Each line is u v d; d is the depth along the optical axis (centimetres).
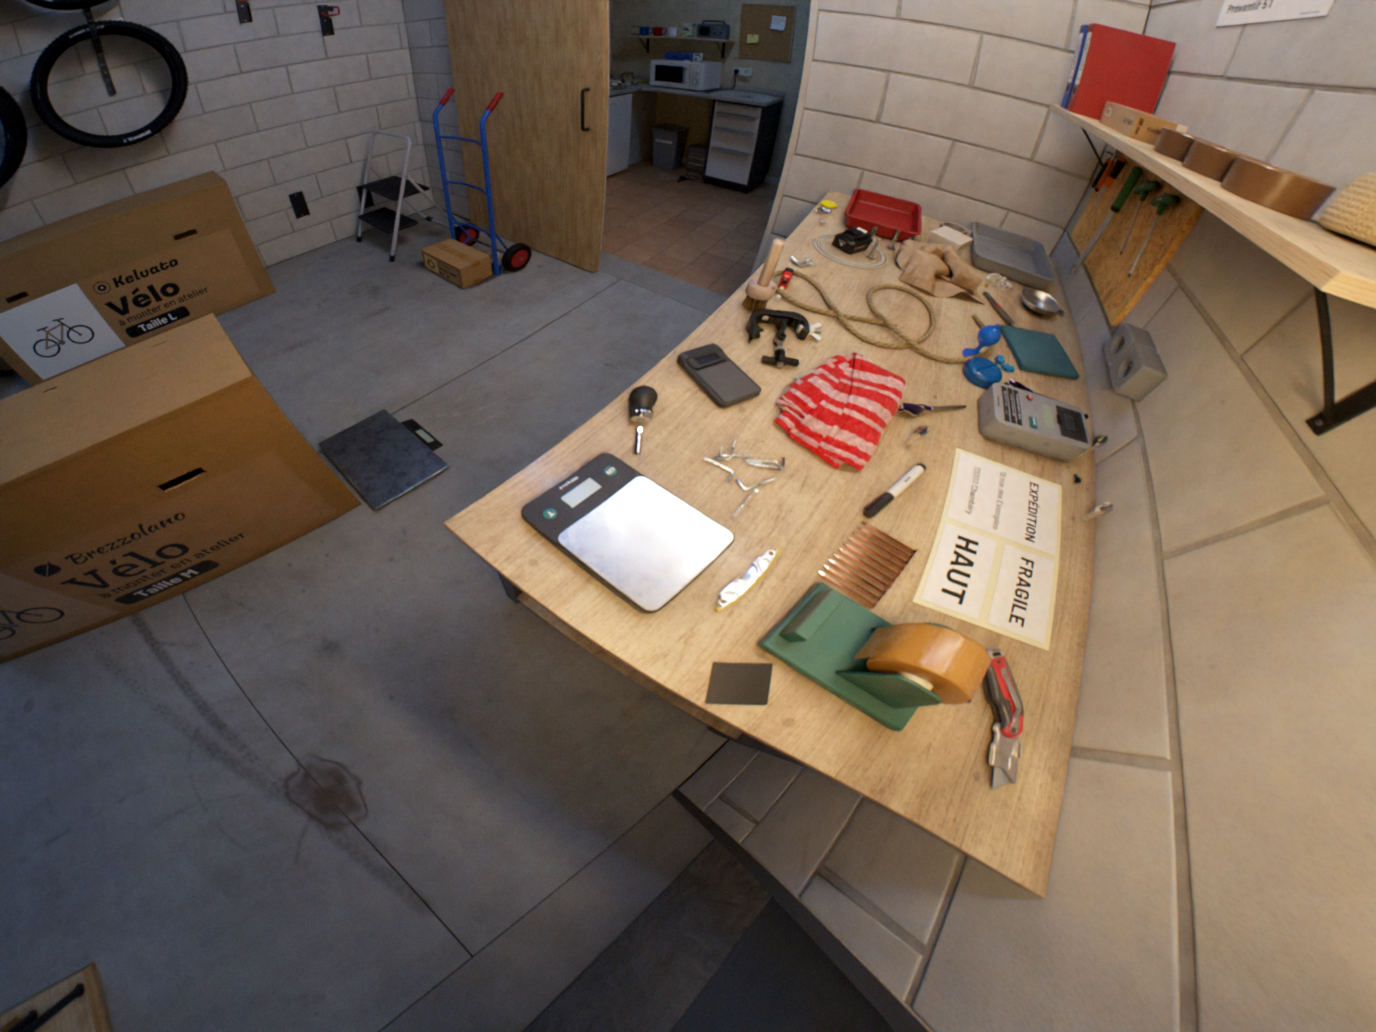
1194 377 19.8
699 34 314.5
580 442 57.8
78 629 66.4
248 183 243.2
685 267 242.2
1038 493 31.4
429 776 43.8
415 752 50.3
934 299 75.4
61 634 62.5
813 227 109.4
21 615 53.7
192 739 45.2
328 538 113.2
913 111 103.7
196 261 207.5
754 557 38.0
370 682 69.6
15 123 131.0
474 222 302.8
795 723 17.8
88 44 156.4
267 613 87.3
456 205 319.5
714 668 26.2
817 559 35.6
